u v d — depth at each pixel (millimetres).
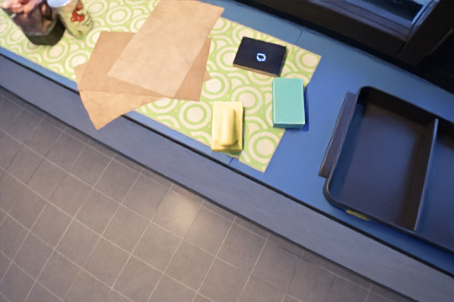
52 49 700
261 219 1207
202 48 692
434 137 560
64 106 1059
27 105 1711
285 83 630
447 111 638
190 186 1378
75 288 1347
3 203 1491
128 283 1361
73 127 1566
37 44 697
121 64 674
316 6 619
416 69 653
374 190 567
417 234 487
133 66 671
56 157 1588
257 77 664
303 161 594
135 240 1434
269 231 1393
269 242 1432
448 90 652
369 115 626
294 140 610
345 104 577
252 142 607
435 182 572
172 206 1495
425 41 552
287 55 687
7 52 703
